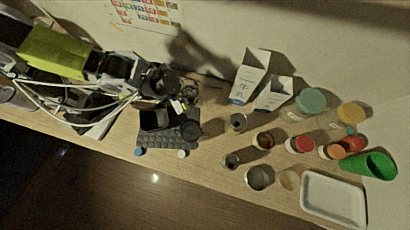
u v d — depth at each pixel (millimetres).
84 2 440
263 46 400
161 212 1166
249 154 492
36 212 1164
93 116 512
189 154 492
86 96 475
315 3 276
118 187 1233
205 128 527
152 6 384
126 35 527
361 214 409
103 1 415
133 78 268
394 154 403
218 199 1201
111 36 559
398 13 255
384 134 440
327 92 497
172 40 481
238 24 361
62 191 1221
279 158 488
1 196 1206
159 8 383
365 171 391
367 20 277
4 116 543
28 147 1357
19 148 1353
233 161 387
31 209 1172
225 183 459
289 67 443
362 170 399
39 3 504
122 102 548
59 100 367
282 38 362
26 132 1411
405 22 263
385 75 374
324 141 510
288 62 426
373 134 470
